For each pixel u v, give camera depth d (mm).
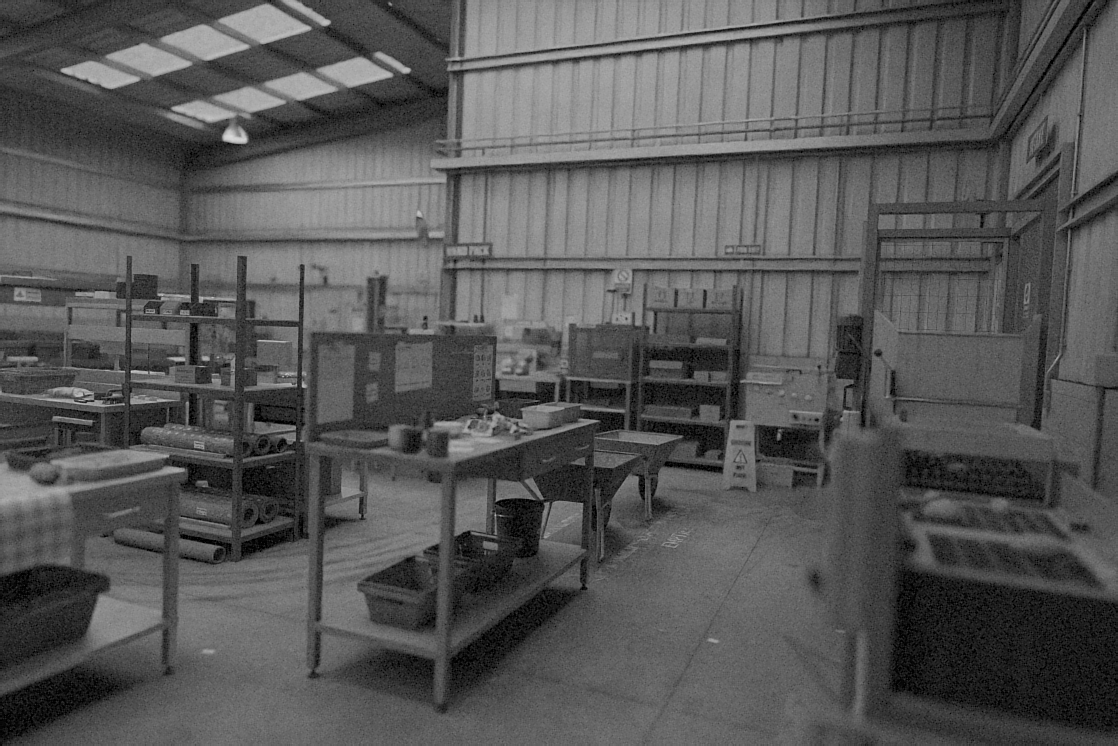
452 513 2590
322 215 17424
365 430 2951
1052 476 2553
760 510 5957
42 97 15004
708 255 8022
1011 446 2588
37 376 4895
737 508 5993
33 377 4886
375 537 4746
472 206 9118
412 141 16447
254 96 15796
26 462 2660
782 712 2726
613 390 8419
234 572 3980
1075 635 1262
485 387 4056
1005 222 6718
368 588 2809
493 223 9037
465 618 2918
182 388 4268
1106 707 1262
